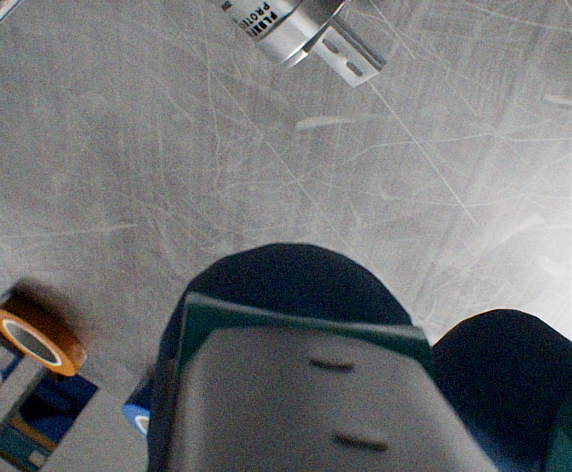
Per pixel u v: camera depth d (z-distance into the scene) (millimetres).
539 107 280
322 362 55
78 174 469
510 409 111
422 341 69
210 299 70
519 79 277
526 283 347
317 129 344
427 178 332
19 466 3840
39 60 408
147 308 550
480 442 114
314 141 350
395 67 300
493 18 265
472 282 364
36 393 2767
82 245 531
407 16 281
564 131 282
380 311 73
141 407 622
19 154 488
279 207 396
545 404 110
